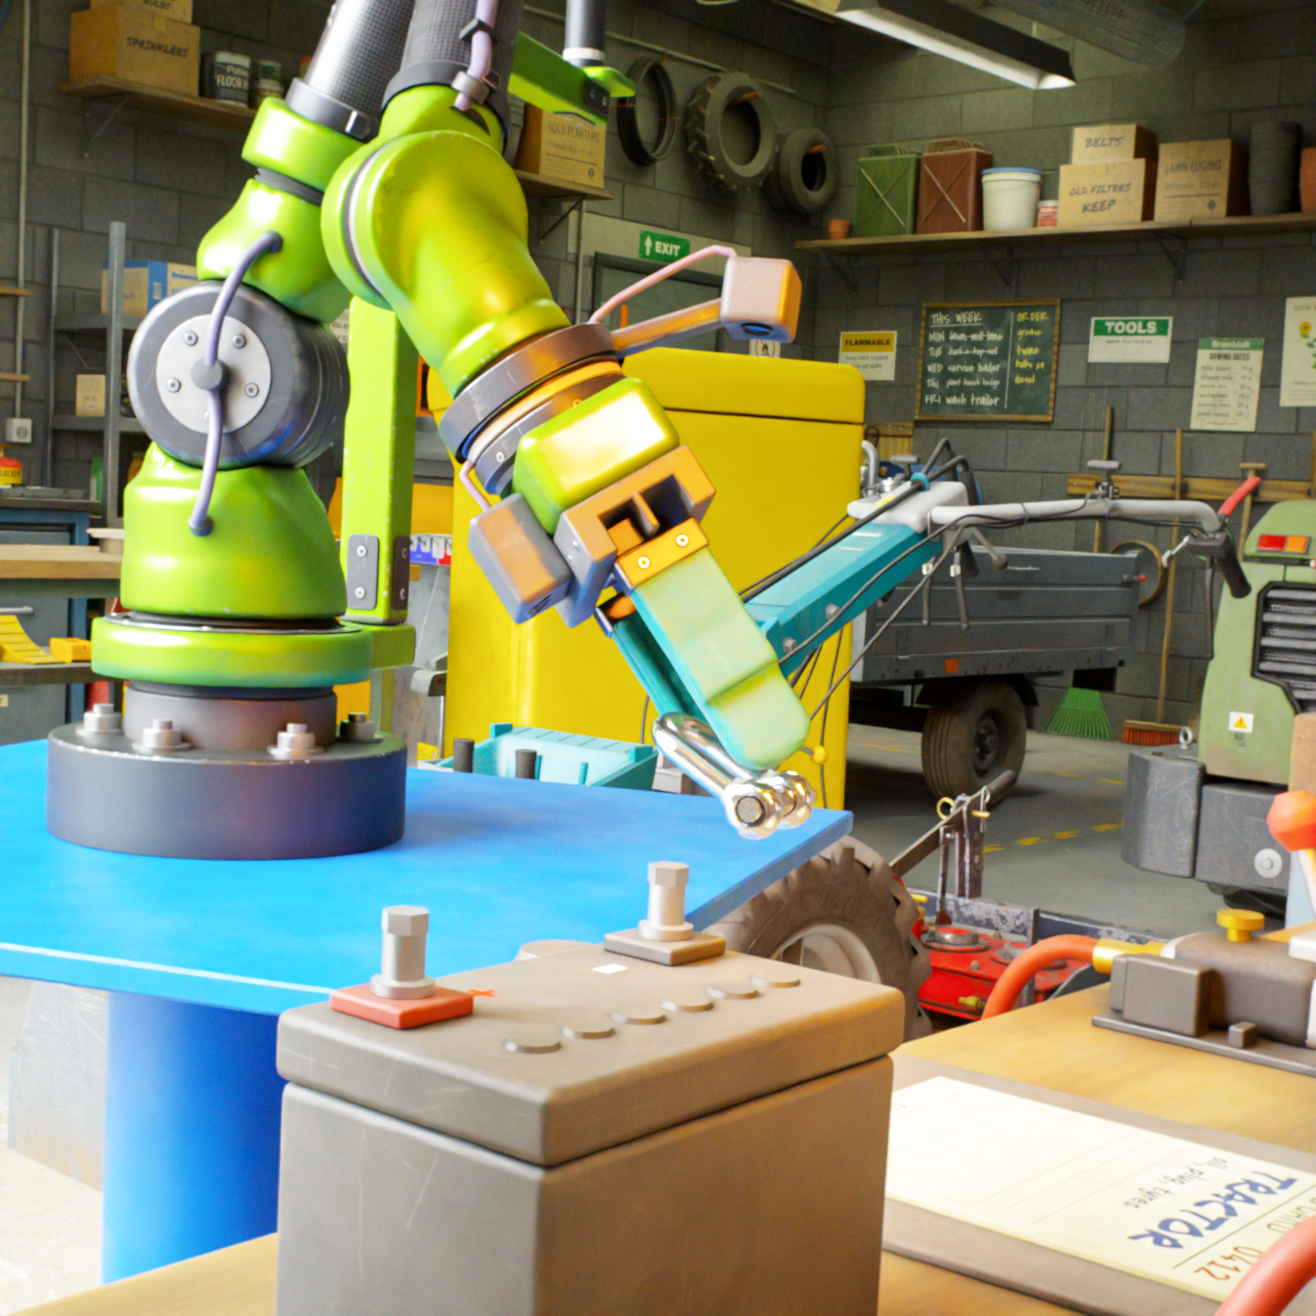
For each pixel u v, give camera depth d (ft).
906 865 10.890
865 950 8.487
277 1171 3.090
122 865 2.825
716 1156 1.237
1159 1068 2.270
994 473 31.247
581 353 2.200
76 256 22.858
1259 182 27.309
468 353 2.229
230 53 23.216
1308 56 27.726
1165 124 29.150
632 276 29.944
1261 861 14.236
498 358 2.227
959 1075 2.151
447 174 2.245
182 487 2.962
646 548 2.145
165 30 22.353
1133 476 29.598
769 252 32.340
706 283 31.187
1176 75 29.012
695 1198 1.224
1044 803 22.729
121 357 23.440
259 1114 3.060
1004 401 31.049
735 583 14.583
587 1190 1.141
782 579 9.790
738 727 2.132
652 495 2.171
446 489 21.811
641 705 14.329
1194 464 29.032
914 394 32.177
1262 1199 1.779
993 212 29.970
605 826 3.387
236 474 2.972
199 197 24.031
